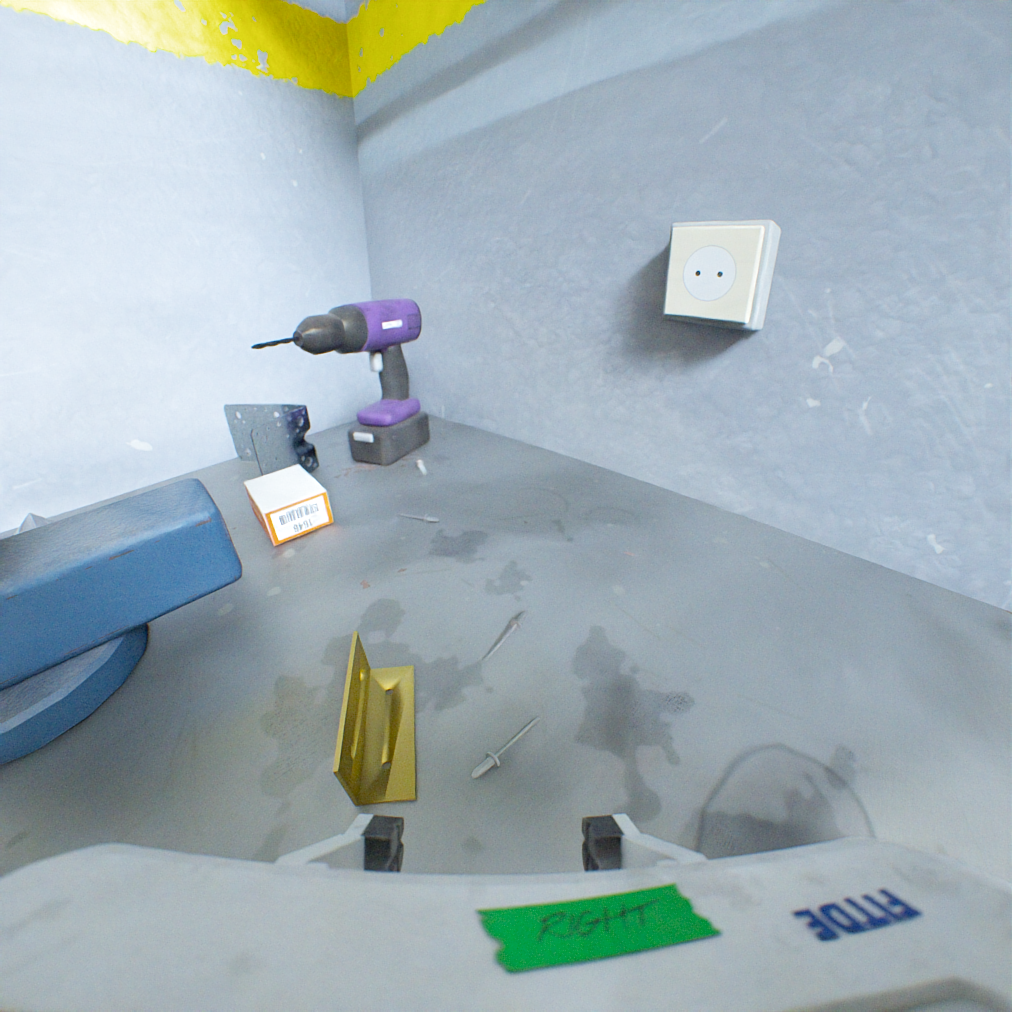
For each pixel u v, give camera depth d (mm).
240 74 477
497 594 328
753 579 336
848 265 289
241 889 61
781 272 326
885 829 159
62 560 196
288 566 354
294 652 266
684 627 290
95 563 205
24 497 465
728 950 51
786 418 373
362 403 861
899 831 157
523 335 564
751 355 374
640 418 491
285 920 55
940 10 196
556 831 171
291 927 54
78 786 171
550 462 562
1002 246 222
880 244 268
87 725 201
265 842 160
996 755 182
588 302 475
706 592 324
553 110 397
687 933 54
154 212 473
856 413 327
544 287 508
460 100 468
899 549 337
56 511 499
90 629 211
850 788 177
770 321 349
